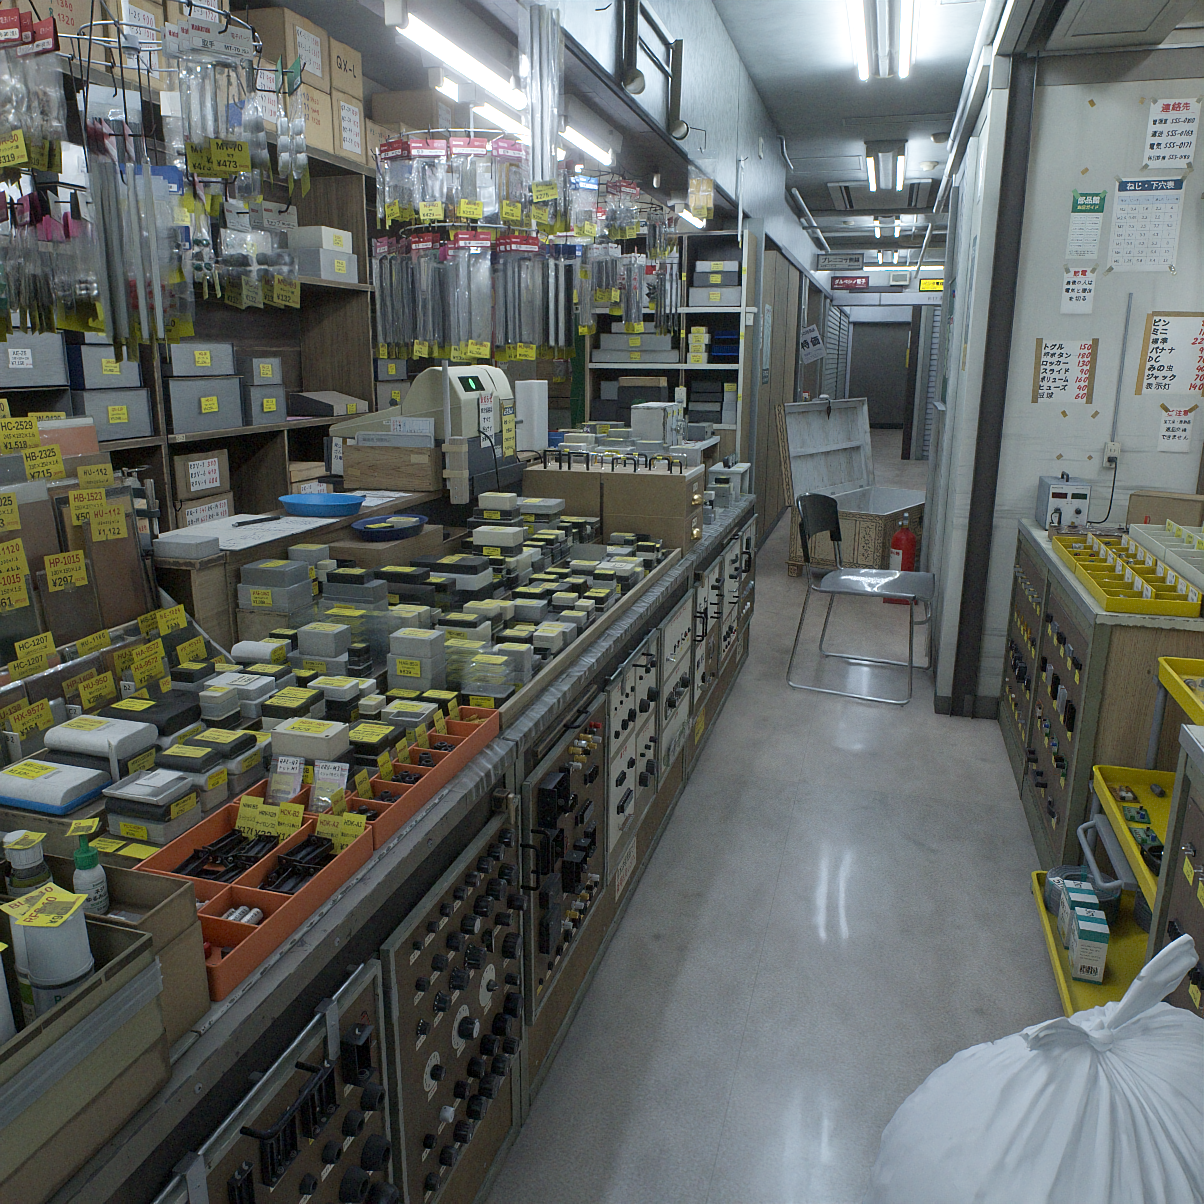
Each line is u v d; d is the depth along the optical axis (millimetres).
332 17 3396
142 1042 784
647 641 2396
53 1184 701
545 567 2508
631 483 2941
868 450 6926
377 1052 1147
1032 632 3111
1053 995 2109
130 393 2543
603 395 4507
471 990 1422
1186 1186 879
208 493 2868
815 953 2263
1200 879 1399
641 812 2465
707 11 3175
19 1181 671
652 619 2495
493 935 1451
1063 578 2607
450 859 1355
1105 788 2117
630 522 2971
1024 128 3248
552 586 2251
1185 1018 1035
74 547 1589
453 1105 1385
